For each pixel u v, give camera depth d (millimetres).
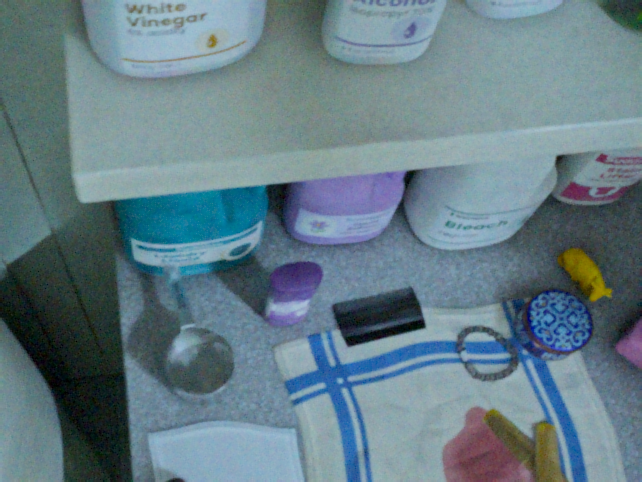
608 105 544
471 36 564
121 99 538
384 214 929
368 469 887
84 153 521
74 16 564
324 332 948
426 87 546
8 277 1254
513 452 898
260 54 554
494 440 903
